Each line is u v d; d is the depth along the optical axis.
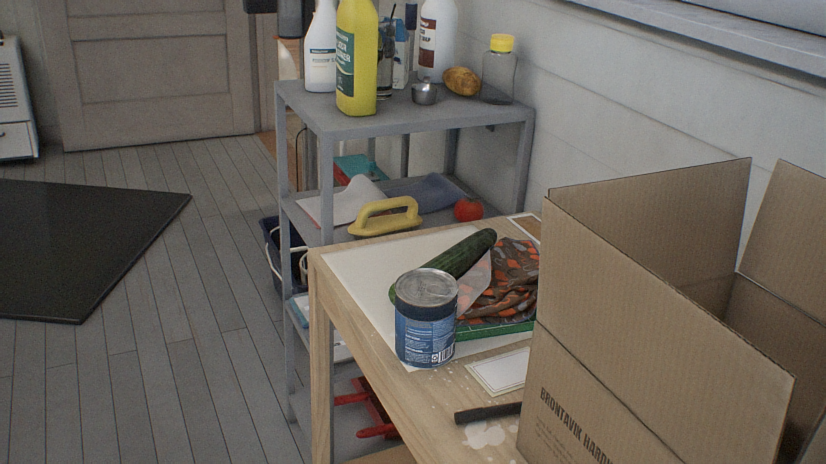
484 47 1.592
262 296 2.504
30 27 3.413
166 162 3.532
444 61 1.553
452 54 1.560
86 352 2.180
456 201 1.644
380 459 1.556
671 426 0.607
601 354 0.680
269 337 2.293
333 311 1.220
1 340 2.212
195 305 2.434
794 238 0.827
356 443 1.758
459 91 1.471
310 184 2.704
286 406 2.009
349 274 1.218
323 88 1.466
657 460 0.634
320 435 1.461
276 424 1.944
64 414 1.939
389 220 1.485
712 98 1.033
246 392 2.054
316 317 1.326
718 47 1.008
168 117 3.702
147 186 3.271
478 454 0.860
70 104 3.477
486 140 1.642
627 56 1.181
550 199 0.704
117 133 3.629
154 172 3.416
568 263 0.695
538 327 0.782
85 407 1.967
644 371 0.623
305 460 1.833
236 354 2.207
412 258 1.278
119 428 1.902
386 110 1.388
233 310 2.418
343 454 1.724
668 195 0.810
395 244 1.321
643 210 0.800
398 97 1.468
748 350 0.501
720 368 0.533
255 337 2.289
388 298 1.157
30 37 3.431
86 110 3.520
